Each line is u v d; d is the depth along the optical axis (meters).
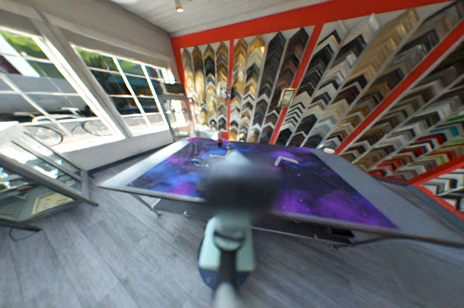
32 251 0.866
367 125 1.503
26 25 0.978
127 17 1.430
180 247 0.929
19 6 0.897
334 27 1.134
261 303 0.691
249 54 1.562
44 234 0.971
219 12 1.364
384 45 1.072
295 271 0.828
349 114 1.495
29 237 0.946
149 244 0.938
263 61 1.558
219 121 2.545
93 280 0.746
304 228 0.919
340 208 0.571
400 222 0.517
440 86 1.079
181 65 2.137
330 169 0.903
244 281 0.747
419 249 0.990
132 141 2.023
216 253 0.427
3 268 0.778
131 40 1.525
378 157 1.649
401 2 0.935
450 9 0.861
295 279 0.790
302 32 1.241
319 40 1.225
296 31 1.266
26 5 0.933
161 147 2.585
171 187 0.652
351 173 0.867
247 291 0.732
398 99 1.248
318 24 1.180
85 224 1.058
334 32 1.151
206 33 1.654
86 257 0.848
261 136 2.297
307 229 0.913
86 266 0.804
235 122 2.371
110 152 1.808
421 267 0.873
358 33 1.094
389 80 1.187
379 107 1.355
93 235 0.980
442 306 0.705
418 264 0.889
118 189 0.623
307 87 1.510
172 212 1.011
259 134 2.305
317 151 1.229
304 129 1.846
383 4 0.972
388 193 0.686
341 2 1.049
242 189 0.105
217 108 2.370
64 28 1.121
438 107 1.153
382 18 1.006
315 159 1.051
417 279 0.811
